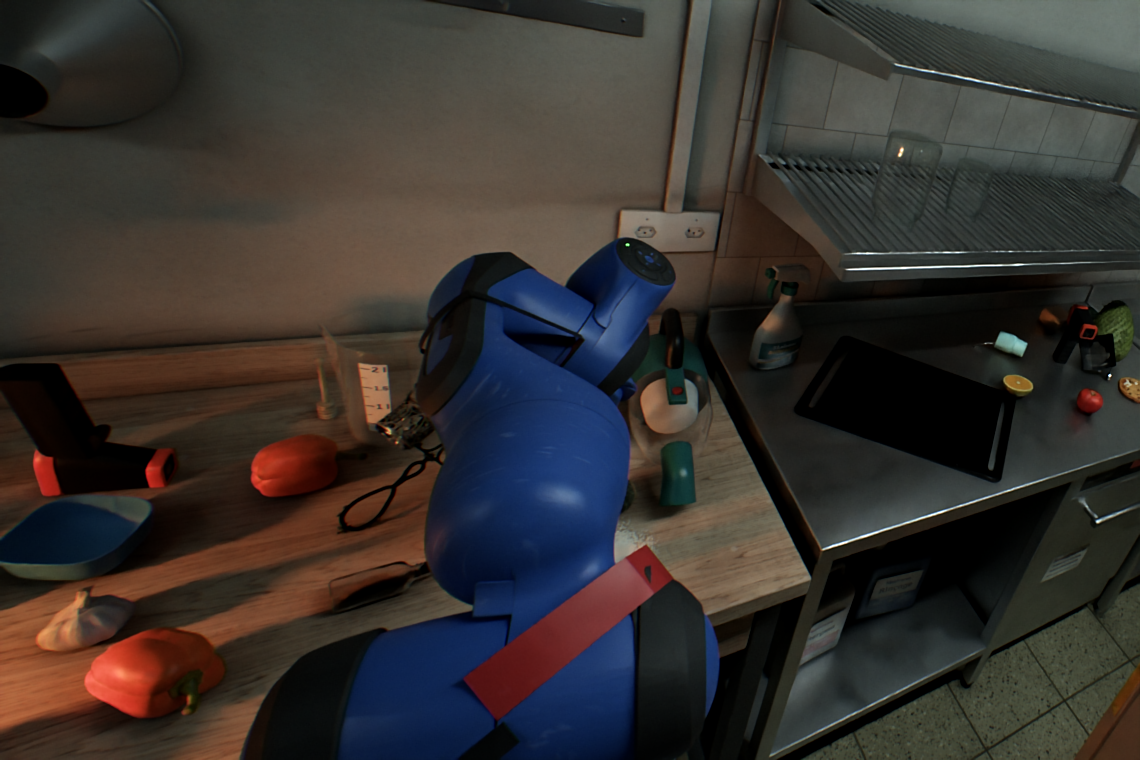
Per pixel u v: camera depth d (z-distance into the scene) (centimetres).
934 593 196.9
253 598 82.2
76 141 83.4
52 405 79.3
